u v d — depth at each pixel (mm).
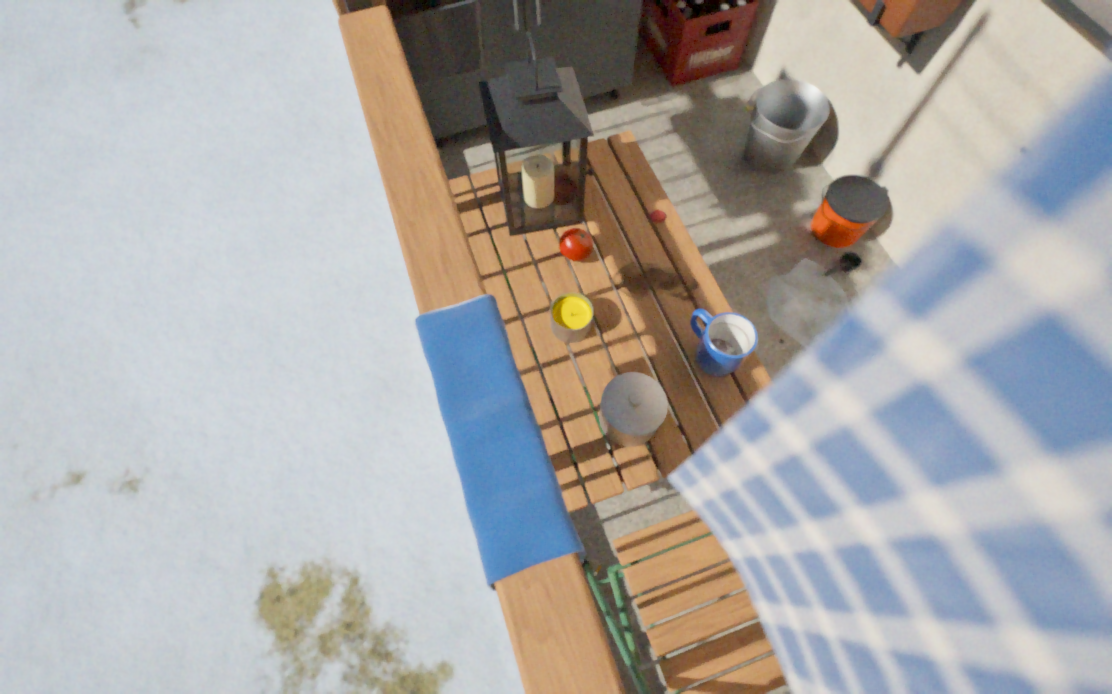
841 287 1855
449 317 592
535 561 490
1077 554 103
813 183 2045
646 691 933
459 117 2026
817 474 177
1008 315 96
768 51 2174
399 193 679
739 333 927
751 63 2300
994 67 1376
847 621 197
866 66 1747
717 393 936
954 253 99
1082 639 108
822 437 164
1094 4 1143
